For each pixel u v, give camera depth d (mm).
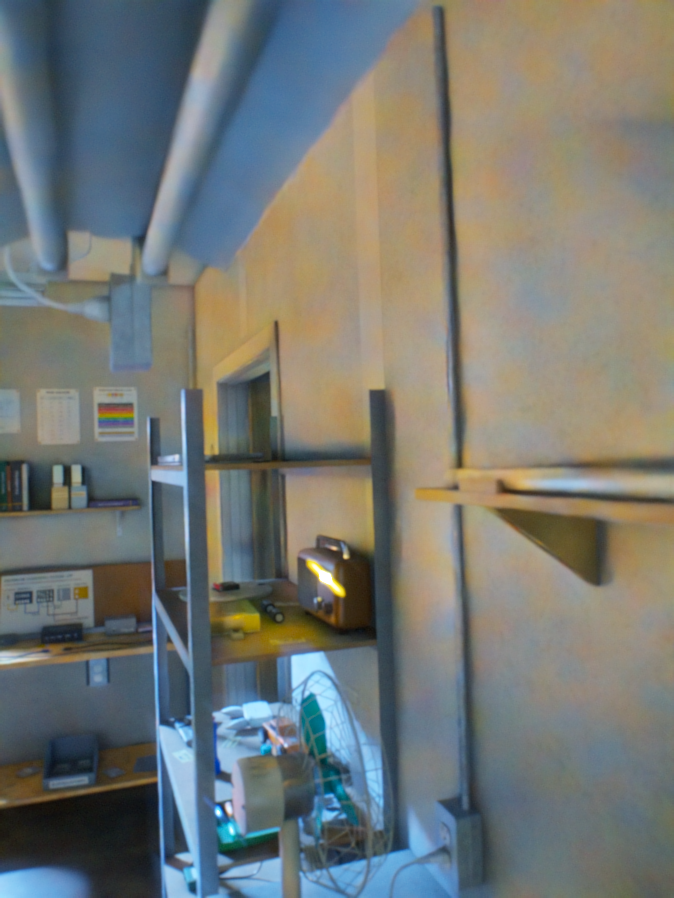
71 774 3244
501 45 990
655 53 725
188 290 3768
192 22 376
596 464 830
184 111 408
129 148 525
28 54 329
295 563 2051
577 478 646
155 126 492
